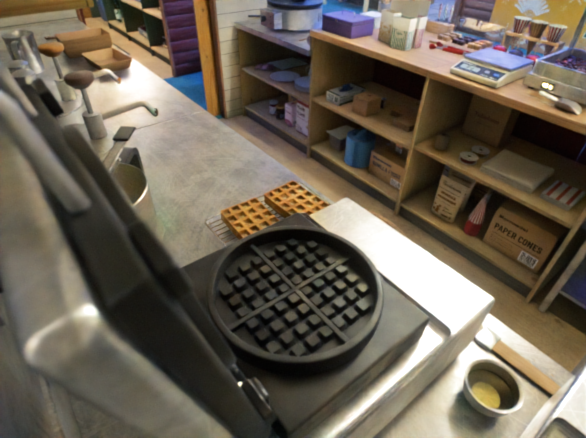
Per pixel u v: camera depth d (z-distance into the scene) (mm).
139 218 193
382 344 408
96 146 668
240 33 2881
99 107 1278
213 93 3162
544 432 379
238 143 1106
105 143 676
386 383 418
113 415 162
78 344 128
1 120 133
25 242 155
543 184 1744
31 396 396
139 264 144
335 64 2474
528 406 537
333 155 2643
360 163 2502
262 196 886
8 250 154
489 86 1579
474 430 511
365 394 408
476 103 1994
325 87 2527
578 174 1820
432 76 1721
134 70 1564
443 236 2101
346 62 2526
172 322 156
